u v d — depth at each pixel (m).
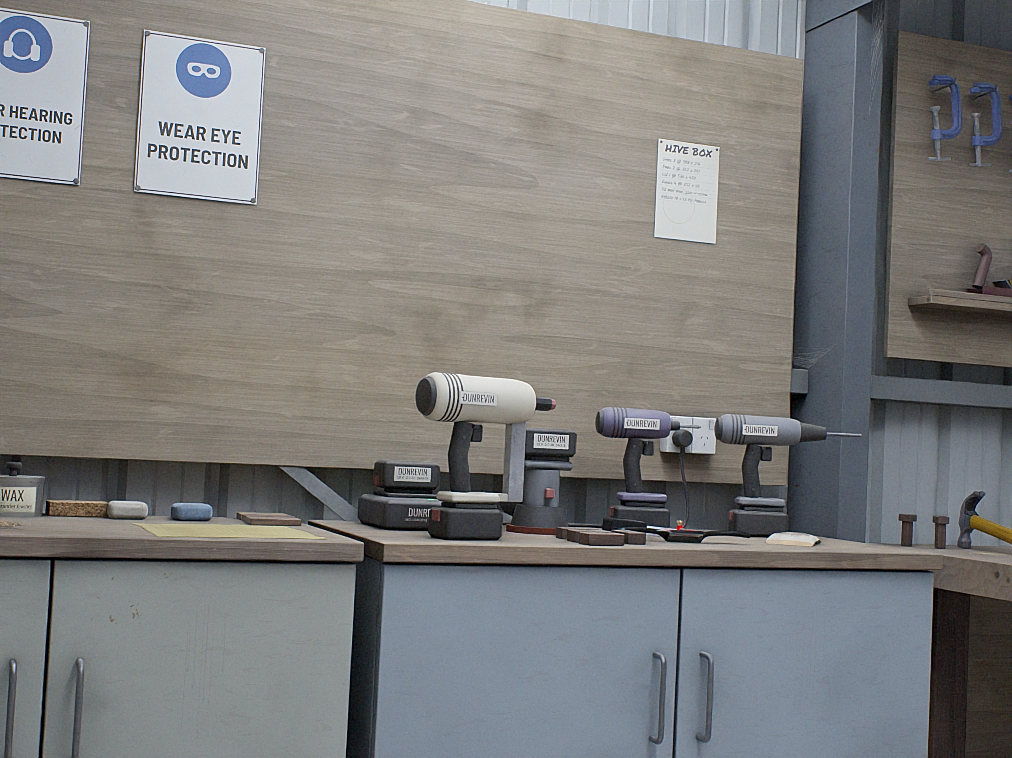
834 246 2.943
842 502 2.875
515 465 2.306
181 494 2.571
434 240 2.680
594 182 2.811
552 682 2.207
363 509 2.507
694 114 2.902
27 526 2.071
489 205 2.724
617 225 2.828
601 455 2.800
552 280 2.770
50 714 1.924
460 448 2.245
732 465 2.913
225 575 2.019
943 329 3.106
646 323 2.847
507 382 2.286
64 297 2.422
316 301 2.590
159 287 2.483
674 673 2.289
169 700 1.985
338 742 2.075
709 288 2.904
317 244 2.593
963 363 3.127
